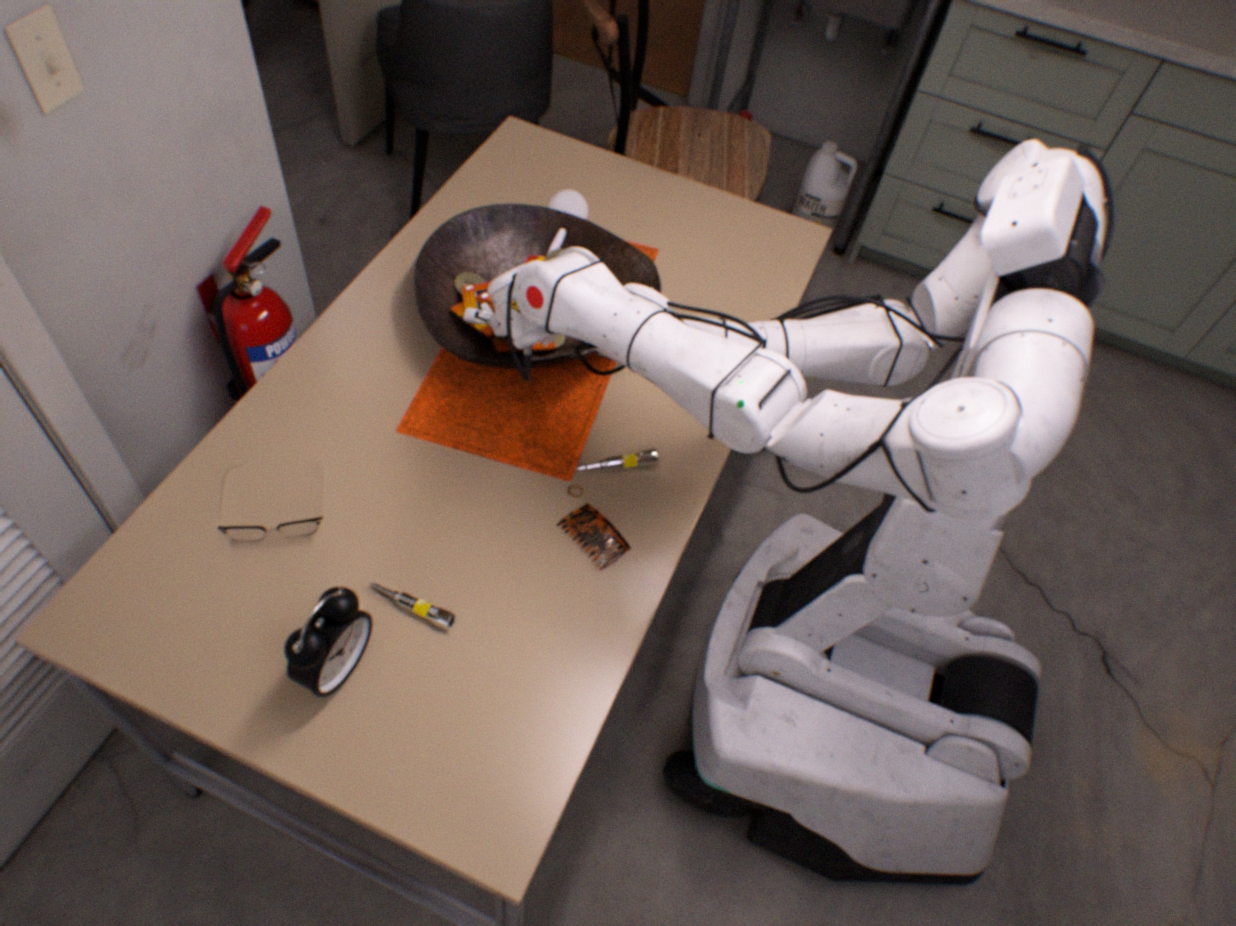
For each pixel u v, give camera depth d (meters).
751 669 1.613
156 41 1.250
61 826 1.692
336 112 3.089
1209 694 2.081
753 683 1.588
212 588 1.234
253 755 1.108
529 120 2.493
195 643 1.185
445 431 1.425
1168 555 2.305
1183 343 2.567
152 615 1.203
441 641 1.219
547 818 1.096
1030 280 0.883
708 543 2.197
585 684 1.202
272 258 1.688
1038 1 2.083
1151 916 1.779
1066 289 0.872
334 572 1.265
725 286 1.692
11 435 1.276
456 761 1.126
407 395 1.466
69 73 1.138
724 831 1.799
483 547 1.311
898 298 2.792
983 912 1.754
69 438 1.362
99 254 1.302
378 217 2.790
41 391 1.278
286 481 1.347
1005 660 1.576
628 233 1.757
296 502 1.327
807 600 1.463
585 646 1.234
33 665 1.516
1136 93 2.151
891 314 1.237
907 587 1.255
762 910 1.719
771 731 1.536
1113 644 2.135
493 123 2.448
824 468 0.937
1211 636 2.174
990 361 0.853
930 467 0.821
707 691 1.589
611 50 2.216
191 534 1.280
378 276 1.622
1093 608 2.190
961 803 1.504
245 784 1.767
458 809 1.093
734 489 2.301
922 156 2.492
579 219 1.605
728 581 2.139
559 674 1.207
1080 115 2.246
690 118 2.461
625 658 1.229
